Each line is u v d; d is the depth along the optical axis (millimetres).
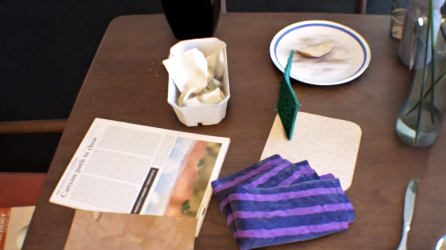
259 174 781
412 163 782
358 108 877
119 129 880
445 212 711
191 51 895
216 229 729
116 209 761
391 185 756
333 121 856
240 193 712
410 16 862
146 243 717
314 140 829
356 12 1186
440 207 718
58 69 2212
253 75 958
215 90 849
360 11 1177
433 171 767
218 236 720
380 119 855
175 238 718
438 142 807
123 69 1002
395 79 923
